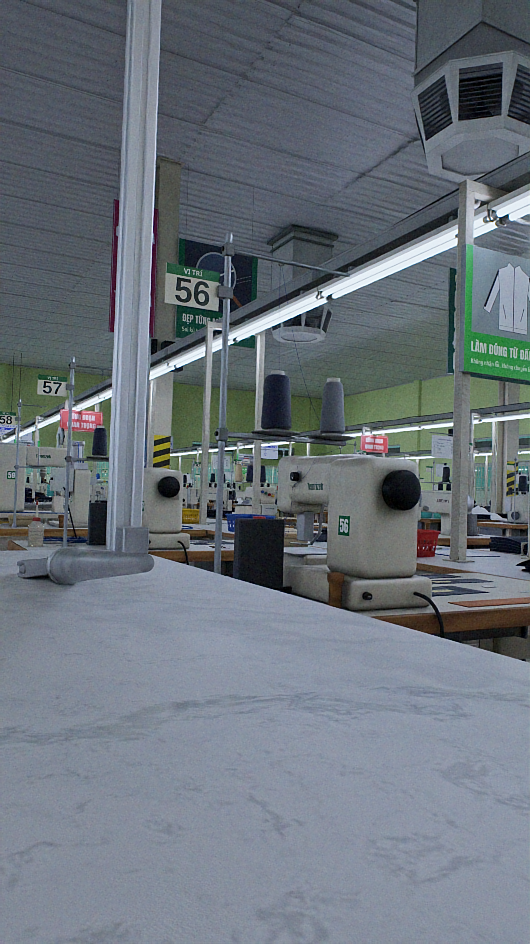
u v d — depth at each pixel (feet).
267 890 0.362
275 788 0.488
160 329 25.553
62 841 0.405
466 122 14.714
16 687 0.713
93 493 29.932
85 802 0.457
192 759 0.536
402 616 4.169
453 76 14.592
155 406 25.421
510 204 8.176
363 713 0.664
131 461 2.358
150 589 1.455
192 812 0.447
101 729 0.597
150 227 2.379
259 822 0.437
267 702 0.690
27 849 0.395
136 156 2.359
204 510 15.114
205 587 1.514
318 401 87.190
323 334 32.792
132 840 0.409
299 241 31.938
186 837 0.415
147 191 2.376
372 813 0.454
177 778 0.500
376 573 4.349
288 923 0.334
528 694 0.749
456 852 0.407
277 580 4.826
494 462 30.117
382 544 4.363
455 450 8.082
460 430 8.022
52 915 0.335
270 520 4.810
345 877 0.377
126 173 2.358
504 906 0.354
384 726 0.628
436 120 16.806
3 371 69.382
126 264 2.337
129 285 2.341
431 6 15.912
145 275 2.368
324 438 4.289
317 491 4.933
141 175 2.389
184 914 0.339
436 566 7.429
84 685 0.728
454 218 9.195
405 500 4.309
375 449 36.979
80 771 0.506
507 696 0.738
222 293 4.005
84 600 1.284
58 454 16.680
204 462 15.130
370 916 0.342
